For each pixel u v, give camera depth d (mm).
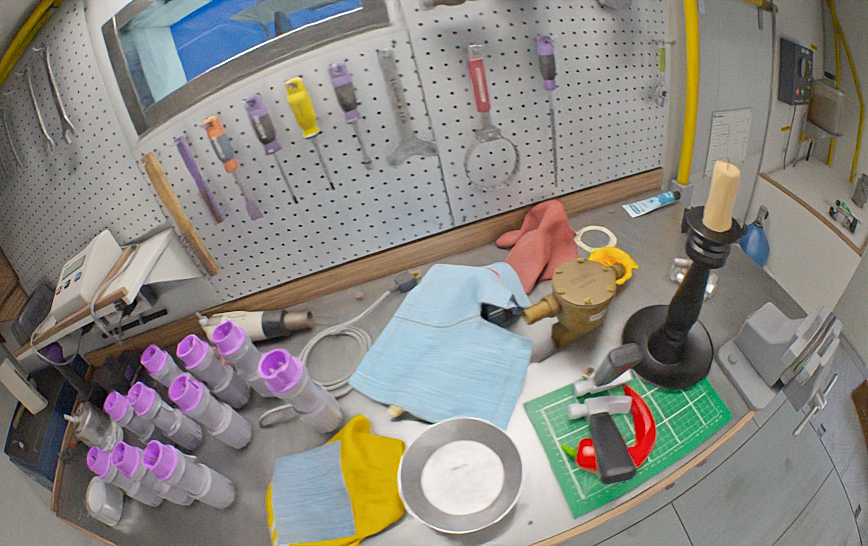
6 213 311
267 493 362
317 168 544
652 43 512
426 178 603
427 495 344
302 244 621
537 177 653
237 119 456
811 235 643
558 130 600
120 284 404
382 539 313
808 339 225
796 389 235
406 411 460
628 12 467
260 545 304
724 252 276
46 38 192
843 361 716
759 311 340
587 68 532
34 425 394
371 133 532
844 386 629
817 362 198
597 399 381
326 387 512
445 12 436
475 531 306
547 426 393
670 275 532
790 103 595
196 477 311
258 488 381
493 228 705
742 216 969
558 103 566
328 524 328
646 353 429
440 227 672
